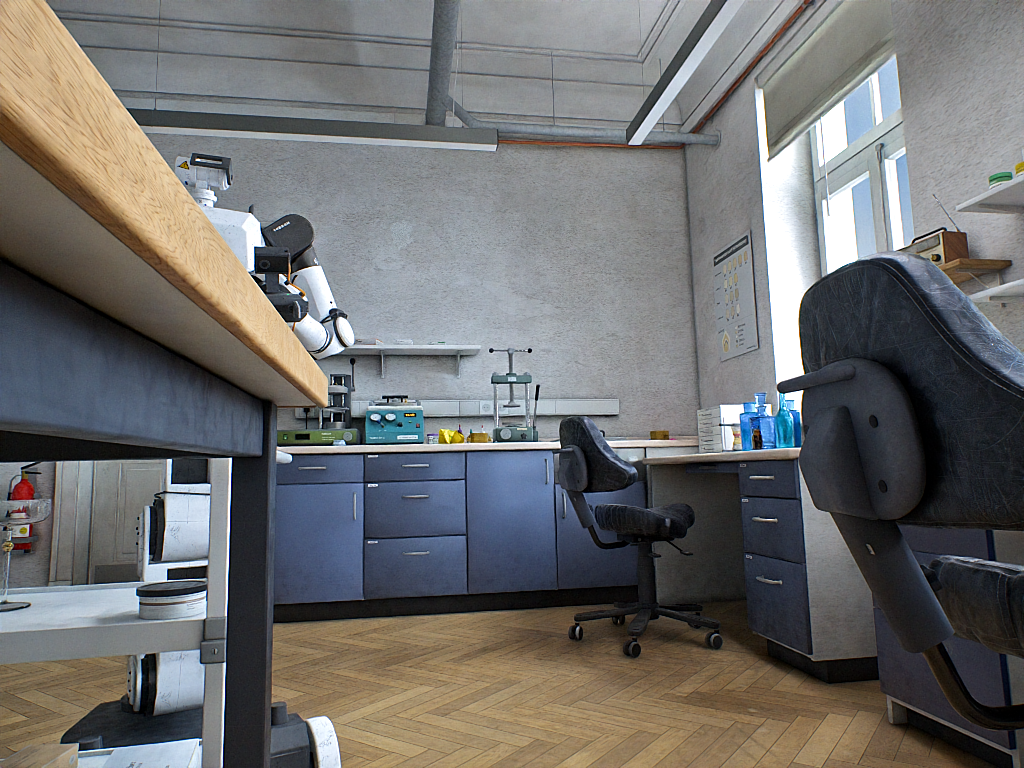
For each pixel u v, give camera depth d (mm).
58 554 3982
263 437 748
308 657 2896
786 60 3731
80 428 320
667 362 4766
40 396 284
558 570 3805
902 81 2838
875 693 2266
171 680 1566
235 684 711
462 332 4559
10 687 2573
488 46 4304
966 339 737
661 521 2933
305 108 4525
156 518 1559
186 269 287
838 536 2445
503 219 4710
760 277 3957
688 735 1950
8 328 261
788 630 2492
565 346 4662
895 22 2877
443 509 3750
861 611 2422
